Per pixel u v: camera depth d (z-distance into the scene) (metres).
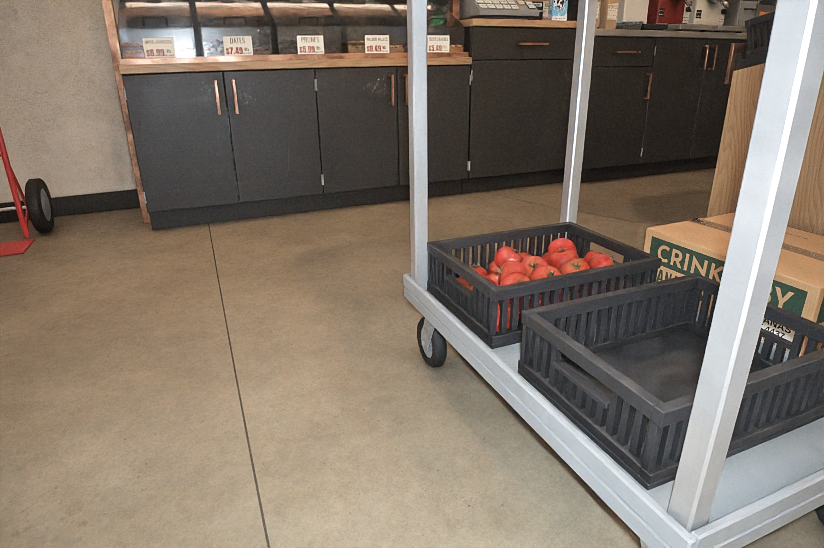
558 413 0.756
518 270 1.094
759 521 0.594
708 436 0.522
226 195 2.416
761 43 1.604
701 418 0.527
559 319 0.888
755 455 0.705
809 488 0.618
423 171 1.143
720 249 1.362
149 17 2.102
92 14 2.452
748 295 0.461
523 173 3.076
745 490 0.648
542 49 2.767
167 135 2.239
